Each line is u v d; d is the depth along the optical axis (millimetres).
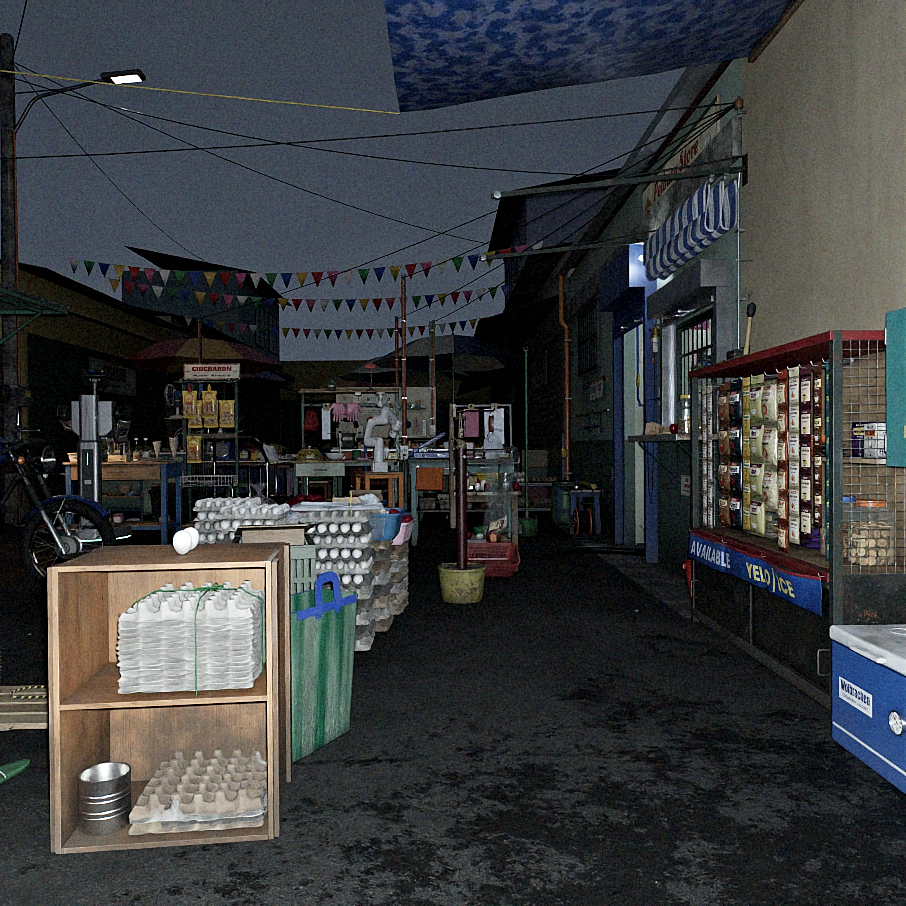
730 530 3610
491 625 3717
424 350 10035
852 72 2902
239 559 1739
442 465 6635
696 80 4316
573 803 1877
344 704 2324
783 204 3496
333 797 1918
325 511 3290
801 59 3312
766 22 3441
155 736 1999
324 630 2216
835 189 3034
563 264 8755
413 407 9228
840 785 1965
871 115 2777
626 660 3104
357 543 3237
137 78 8913
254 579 2026
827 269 3101
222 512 3458
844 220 2968
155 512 7583
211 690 1749
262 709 2031
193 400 6661
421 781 2005
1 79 8829
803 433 2666
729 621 3288
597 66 3424
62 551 4489
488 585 4763
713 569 3479
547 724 2405
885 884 1525
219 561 1711
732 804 1866
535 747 2224
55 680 1656
